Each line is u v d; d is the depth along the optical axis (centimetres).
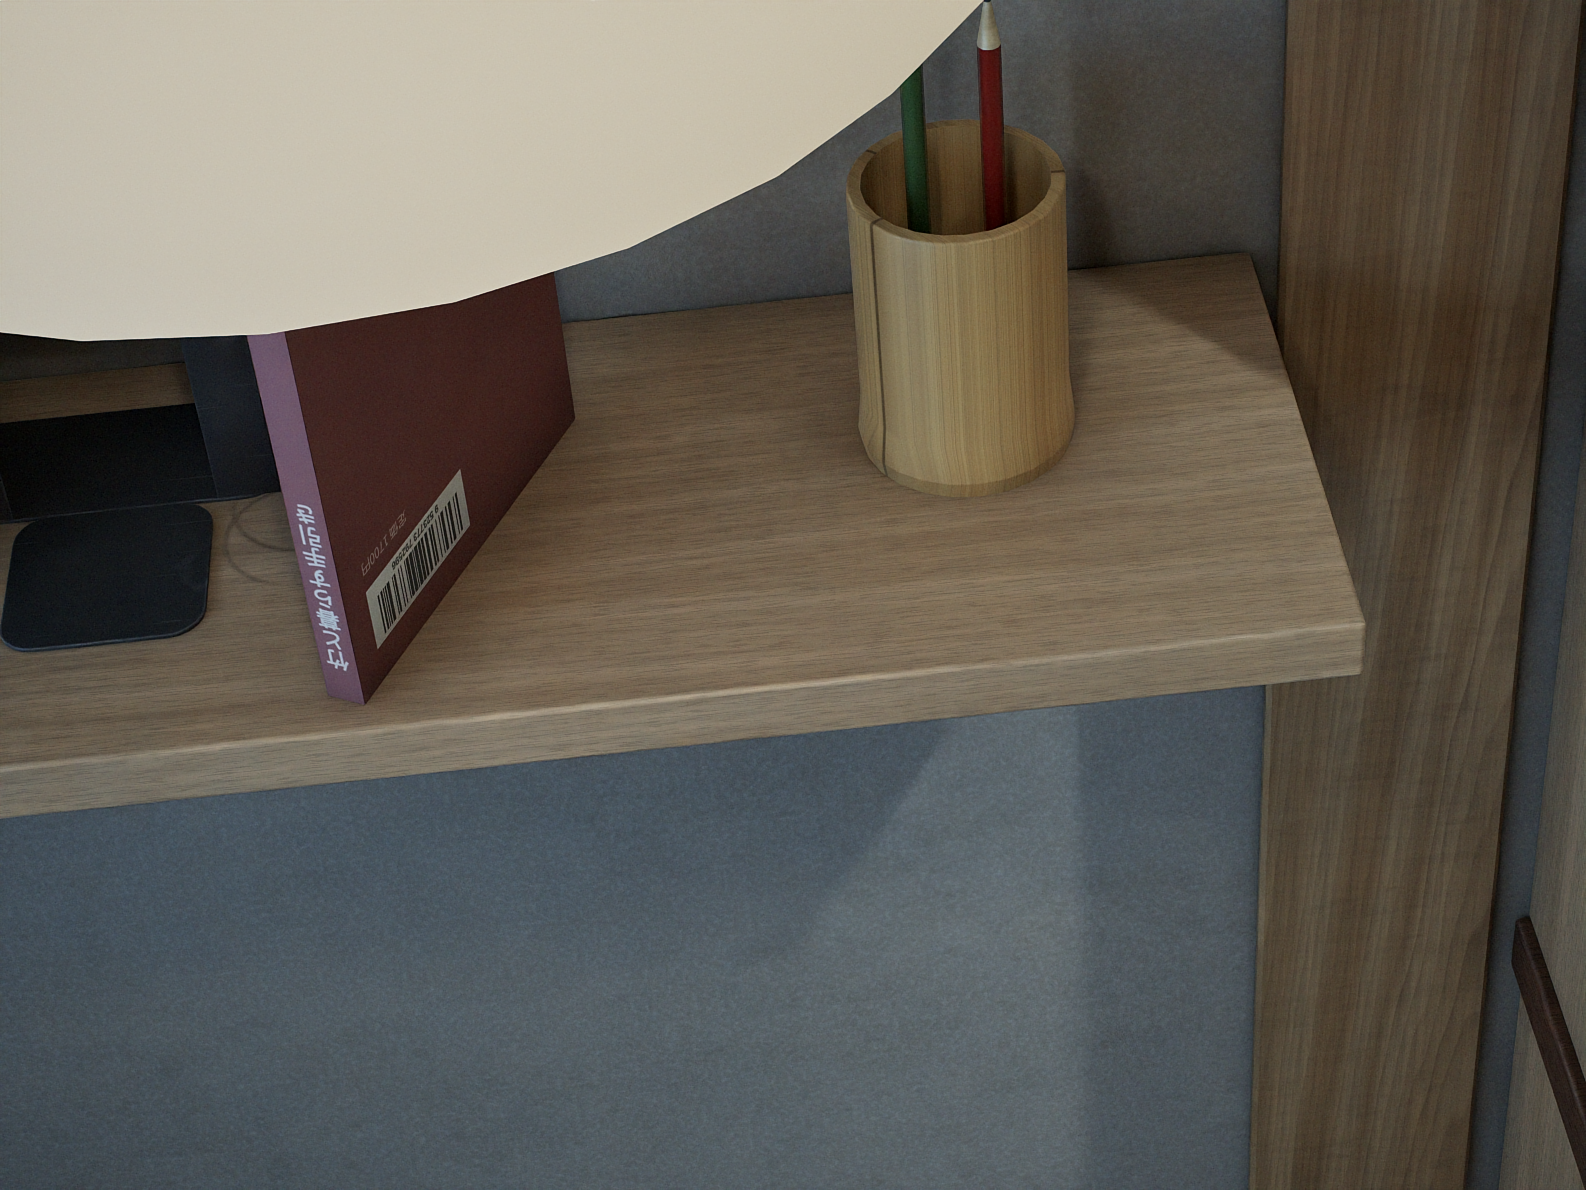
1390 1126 147.9
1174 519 105.5
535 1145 145.2
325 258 29.7
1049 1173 149.3
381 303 31.5
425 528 102.9
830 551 105.6
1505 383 120.3
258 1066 140.3
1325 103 111.6
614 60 26.7
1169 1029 143.4
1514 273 117.0
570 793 131.2
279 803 130.3
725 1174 147.5
